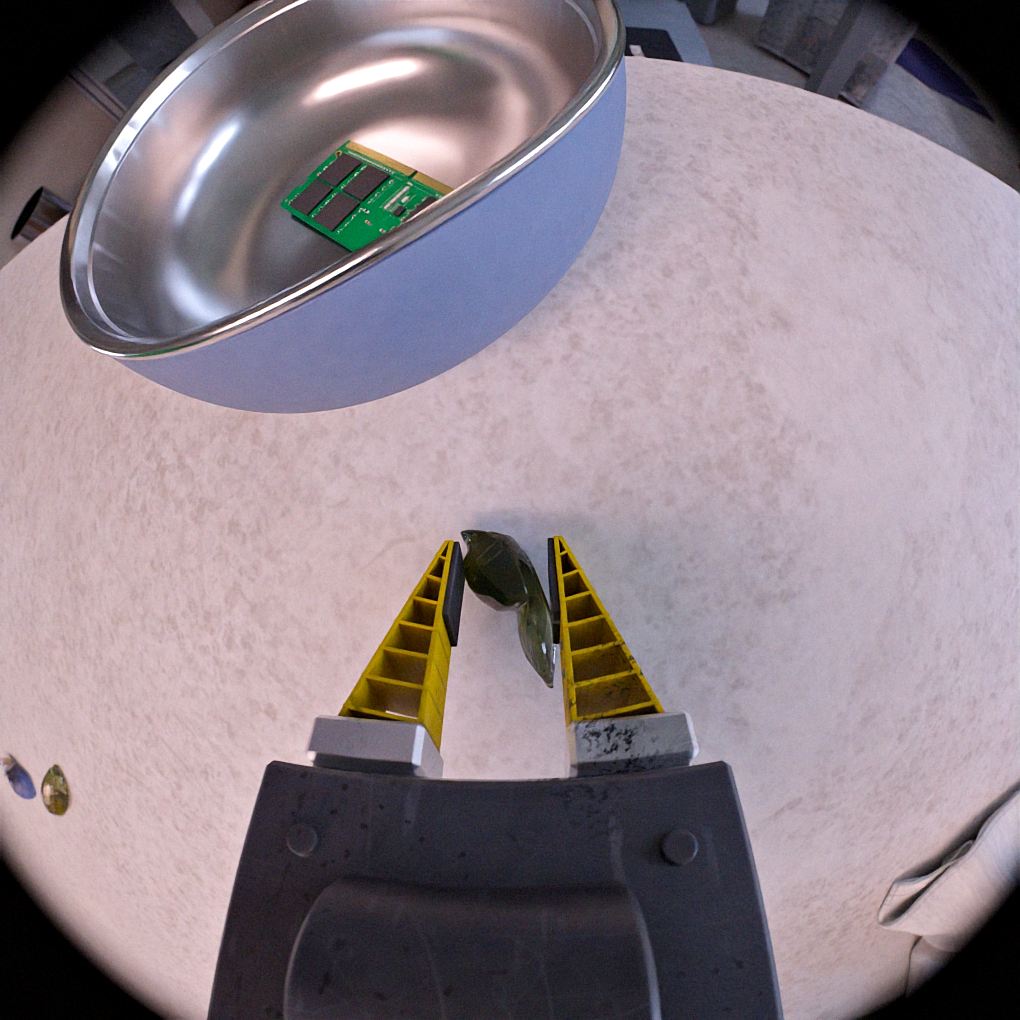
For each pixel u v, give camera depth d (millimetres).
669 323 155
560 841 56
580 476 156
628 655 101
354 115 145
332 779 65
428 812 61
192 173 124
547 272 103
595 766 77
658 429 154
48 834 183
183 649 168
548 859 53
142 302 110
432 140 146
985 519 138
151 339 70
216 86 102
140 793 170
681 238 156
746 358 152
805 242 151
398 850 55
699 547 151
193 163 122
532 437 158
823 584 146
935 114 792
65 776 178
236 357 76
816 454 148
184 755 167
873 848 135
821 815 140
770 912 138
